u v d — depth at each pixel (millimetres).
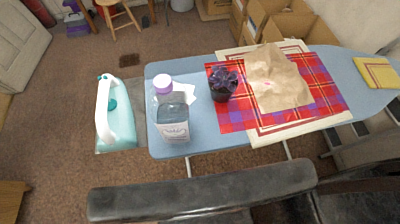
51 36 1984
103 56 1854
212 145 538
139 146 548
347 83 645
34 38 1757
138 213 293
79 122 1511
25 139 1431
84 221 1164
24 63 1656
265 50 628
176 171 1342
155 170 1343
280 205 833
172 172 1339
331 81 646
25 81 1671
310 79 648
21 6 1615
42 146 1405
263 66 635
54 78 1731
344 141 1255
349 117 579
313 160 1372
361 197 684
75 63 1818
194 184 319
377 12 884
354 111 590
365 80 647
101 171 1329
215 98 577
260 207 984
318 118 577
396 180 391
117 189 315
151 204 300
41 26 1836
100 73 1751
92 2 1933
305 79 647
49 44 1964
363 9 948
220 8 2066
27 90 1665
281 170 329
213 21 2101
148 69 663
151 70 660
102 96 463
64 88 1673
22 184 1152
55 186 1265
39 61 1842
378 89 635
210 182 321
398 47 823
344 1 1049
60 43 1967
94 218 288
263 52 629
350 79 655
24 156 1364
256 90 605
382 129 958
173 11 2193
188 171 1319
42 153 1378
